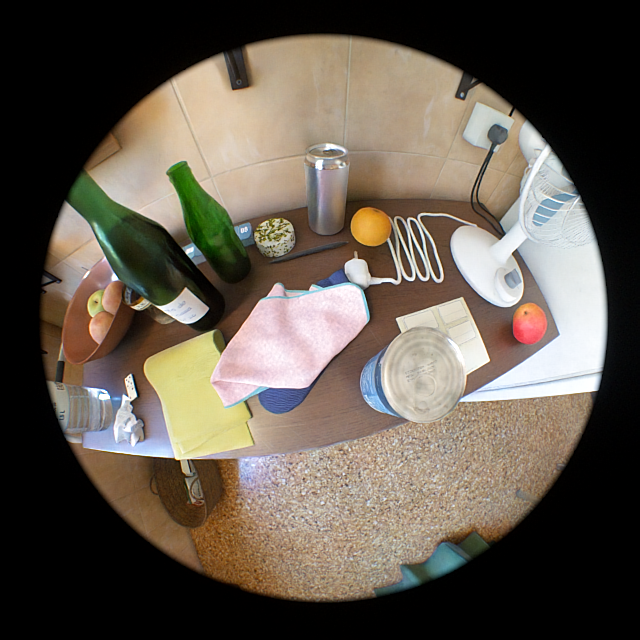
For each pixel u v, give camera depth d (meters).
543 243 0.192
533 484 0.704
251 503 0.807
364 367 0.270
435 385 0.156
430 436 0.948
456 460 0.874
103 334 0.229
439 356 0.167
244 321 0.298
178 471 0.796
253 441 0.233
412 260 0.334
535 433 0.858
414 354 0.168
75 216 0.189
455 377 0.158
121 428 0.208
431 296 0.312
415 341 0.172
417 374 0.162
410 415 0.149
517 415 0.933
